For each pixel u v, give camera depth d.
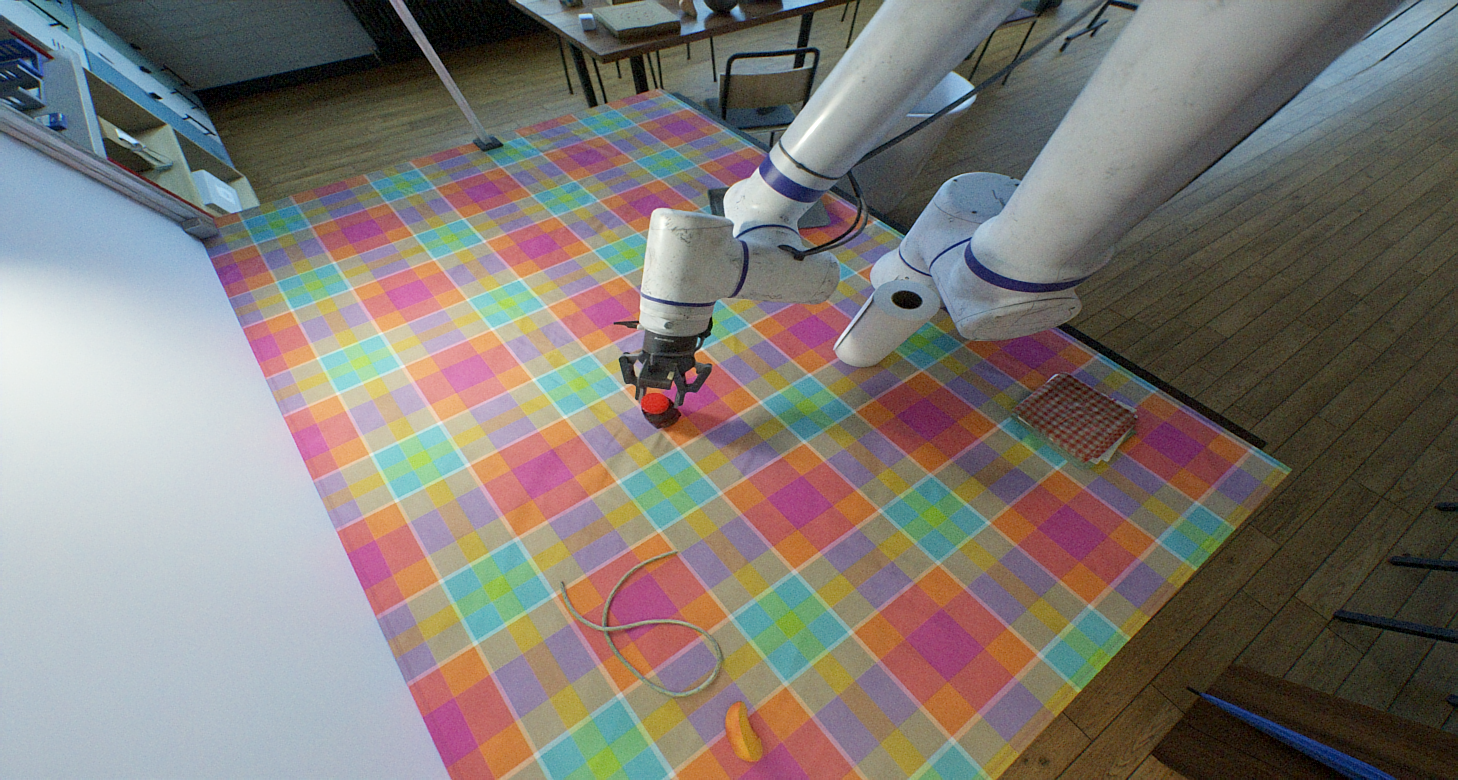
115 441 0.482
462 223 0.993
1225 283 2.066
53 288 0.564
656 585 0.609
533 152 1.138
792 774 0.507
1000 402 0.765
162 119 2.010
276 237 0.964
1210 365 1.822
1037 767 1.152
